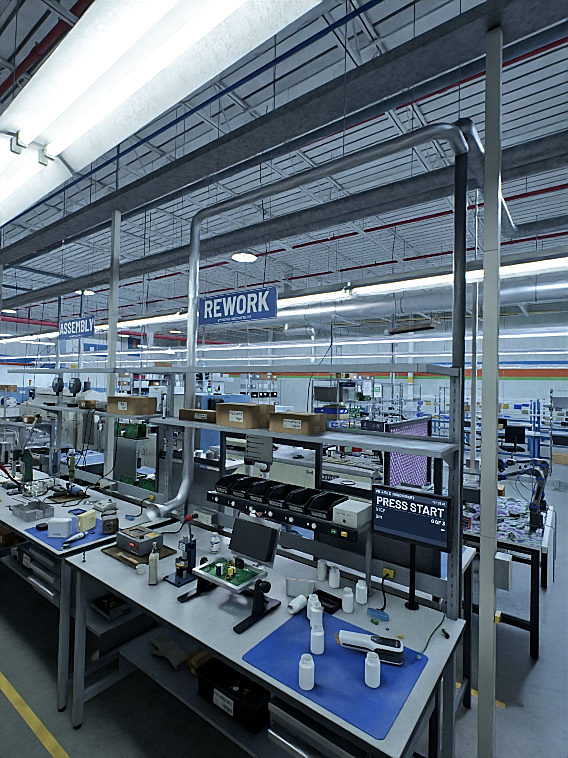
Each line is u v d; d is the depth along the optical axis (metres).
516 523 3.179
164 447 7.618
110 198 3.284
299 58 4.469
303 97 2.121
